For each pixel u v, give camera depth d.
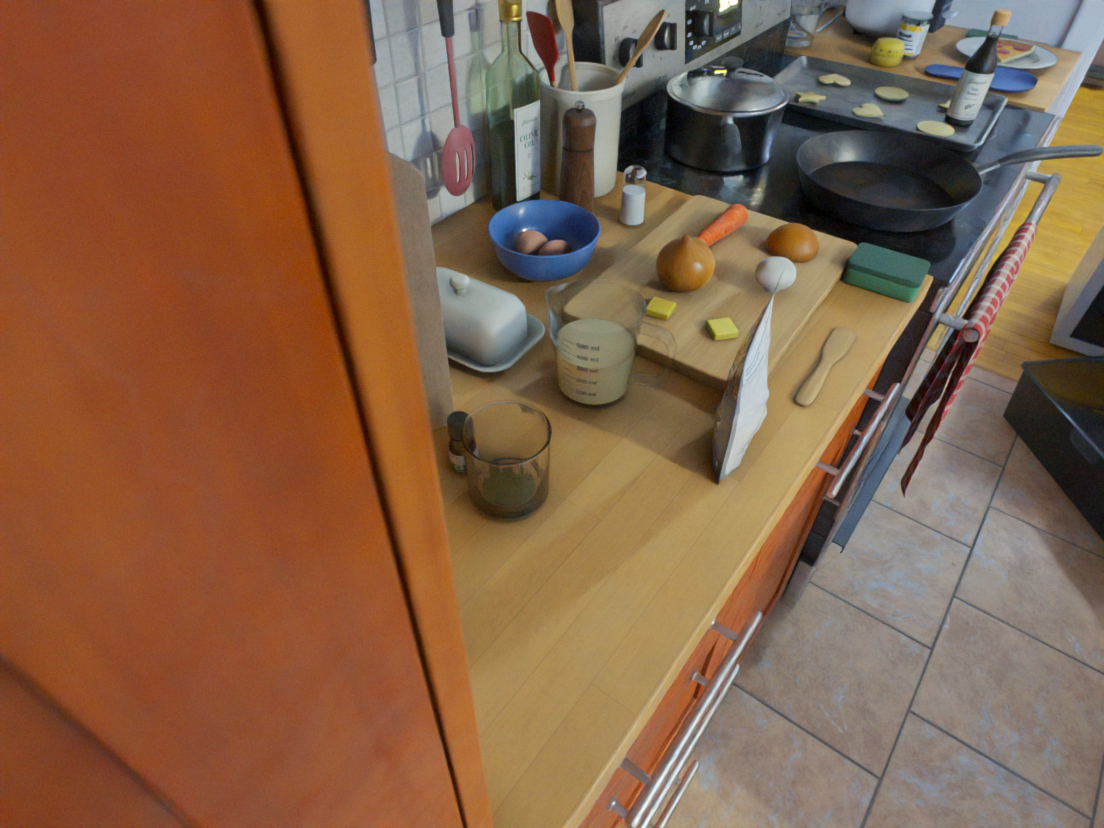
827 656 1.553
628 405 0.785
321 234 0.129
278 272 0.122
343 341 0.147
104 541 0.117
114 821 0.158
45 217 0.089
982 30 1.751
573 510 0.679
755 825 1.313
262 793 0.191
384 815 0.268
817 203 1.109
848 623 1.611
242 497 0.138
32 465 0.102
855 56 1.630
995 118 1.334
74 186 0.091
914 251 1.032
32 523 0.105
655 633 0.588
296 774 0.201
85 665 0.125
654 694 0.551
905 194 1.148
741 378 0.606
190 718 0.154
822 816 1.325
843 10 1.775
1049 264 2.705
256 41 0.102
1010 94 1.469
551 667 0.566
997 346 2.341
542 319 0.897
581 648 0.578
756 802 1.341
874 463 1.575
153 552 0.126
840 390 0.806
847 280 0.957
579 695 0.550
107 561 0.119
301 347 0.133
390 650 0.214
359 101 0.121
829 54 1.638
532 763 0.513
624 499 0.690
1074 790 1.361
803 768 1.385
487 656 0.572
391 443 0.171
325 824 0.230
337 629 0.186
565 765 0.513
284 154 0.113
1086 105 3.862
